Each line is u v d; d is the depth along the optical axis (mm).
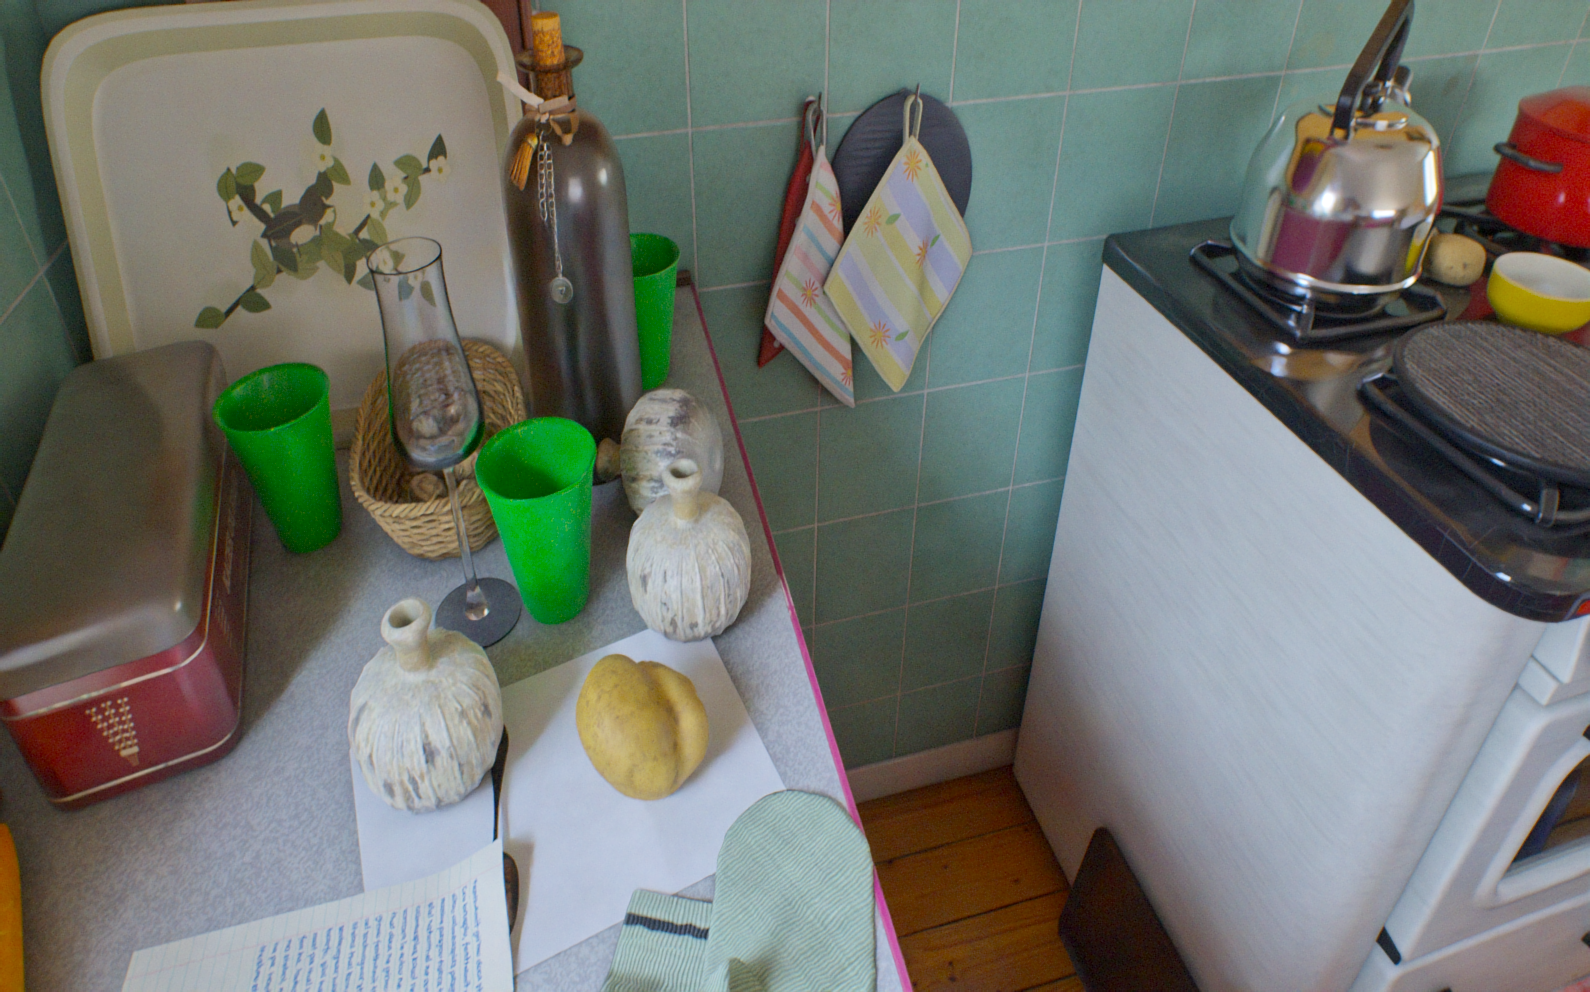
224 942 502
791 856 535
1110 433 1177
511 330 858
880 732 1515
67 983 488
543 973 490
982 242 1127
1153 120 1105
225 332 804
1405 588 782
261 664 647
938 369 1201
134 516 576
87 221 759
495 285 849
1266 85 1120
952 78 1020
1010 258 1148
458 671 539
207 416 672
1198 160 1147
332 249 813
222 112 778
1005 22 1004
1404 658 794
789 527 1265
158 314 791
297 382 723
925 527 1326
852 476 1250
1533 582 684
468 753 533
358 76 797
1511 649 765
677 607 616
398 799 528
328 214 808
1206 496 1014
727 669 642
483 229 839
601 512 764
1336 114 878
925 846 1522
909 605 1394
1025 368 1235
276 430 658
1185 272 1044
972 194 1093
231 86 776
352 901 519
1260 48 1094
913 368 1191
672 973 486
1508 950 1037
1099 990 1336
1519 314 927
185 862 538
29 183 746
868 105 1011
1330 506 849
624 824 554
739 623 673
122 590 529
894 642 1423
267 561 724
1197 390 1005
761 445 1189
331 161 802
